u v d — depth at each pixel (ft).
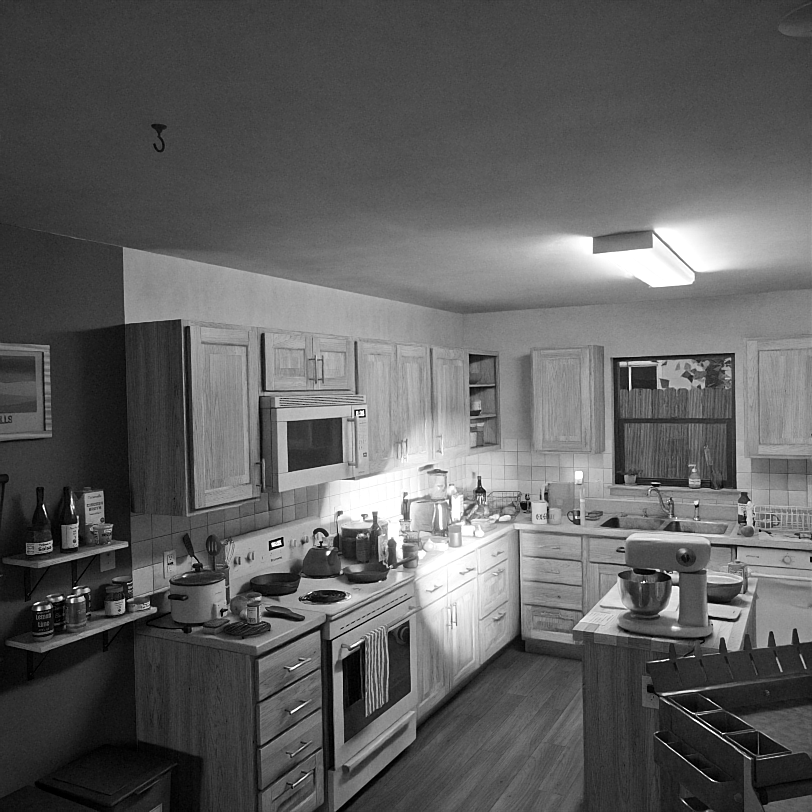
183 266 10.824
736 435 16.540
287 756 9.571
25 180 6.777
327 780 10.394
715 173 7.022
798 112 5.484
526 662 16.483
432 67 4.589
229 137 5.760
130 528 9.935
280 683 9.459
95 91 4.841
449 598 13.907
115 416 9.737
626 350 17.611
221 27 4.034
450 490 17.662
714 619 9.644
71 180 6.807
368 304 15.374
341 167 6.588
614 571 15.861
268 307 12.522
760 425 15.365
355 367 13.013
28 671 8.607
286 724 9.559
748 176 7.148
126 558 9.872
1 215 8.045
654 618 9.315
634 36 4.239
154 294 10.339
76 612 8.538
